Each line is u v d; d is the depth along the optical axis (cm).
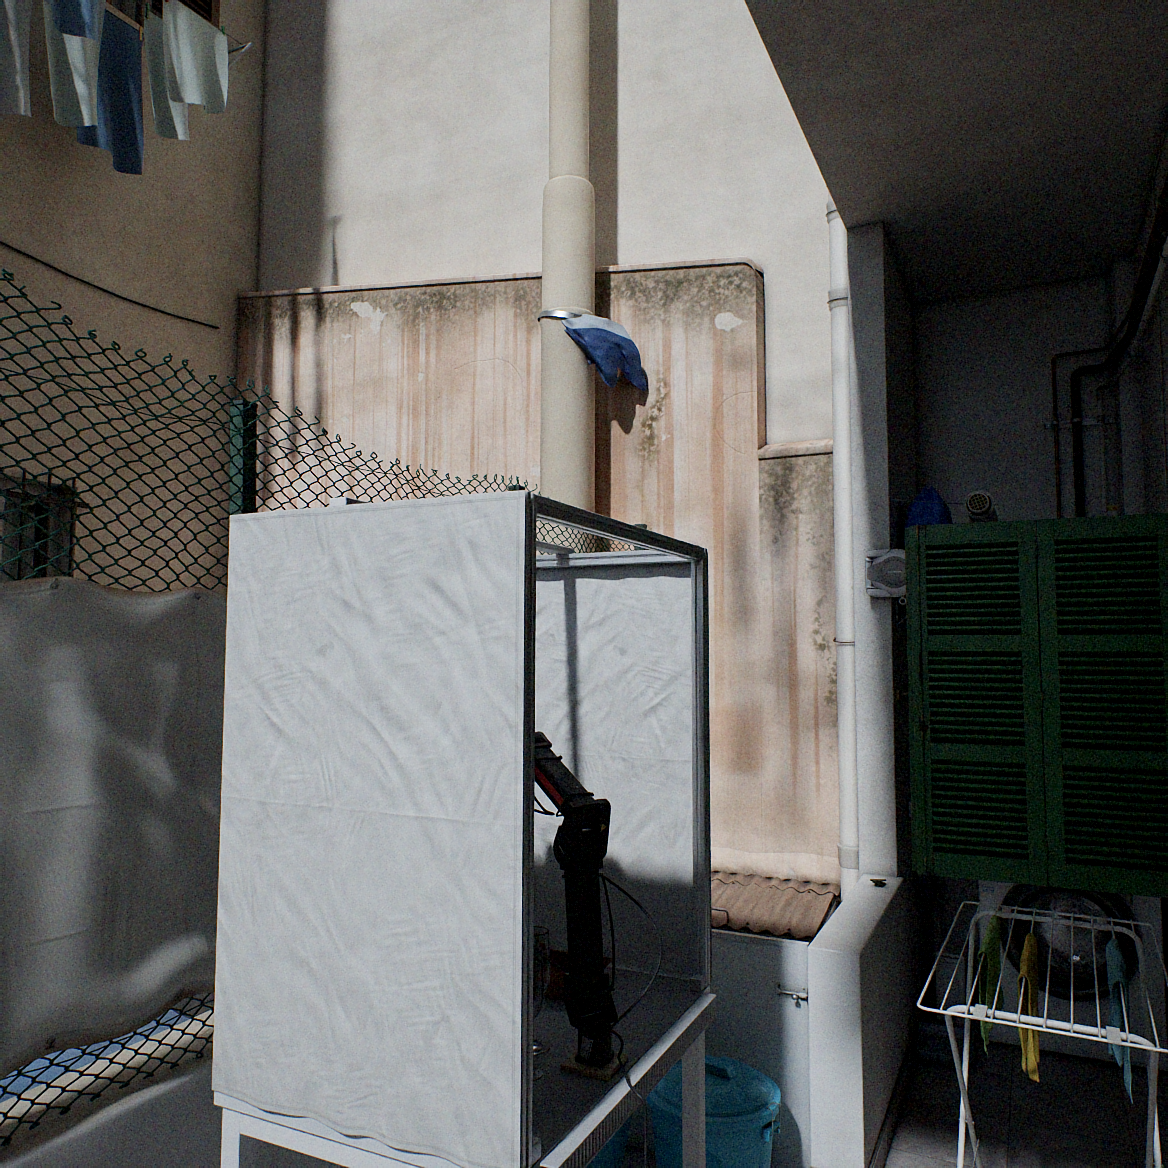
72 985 157.4
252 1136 152.8
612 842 219.8
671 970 210.8
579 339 400.6
